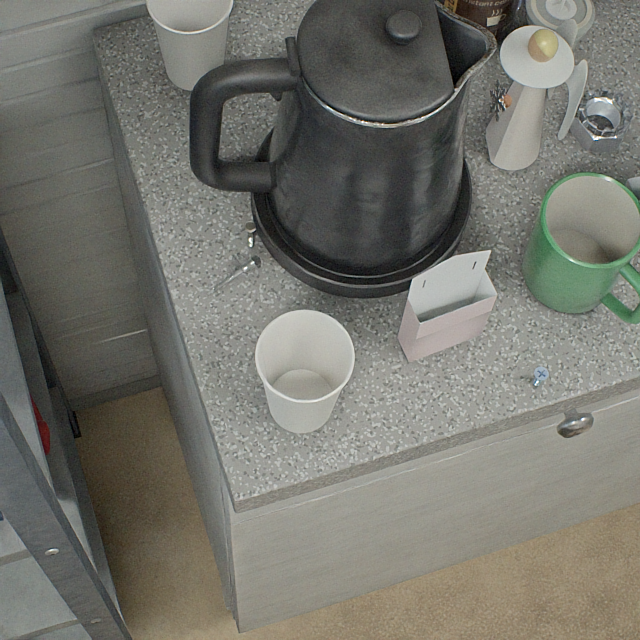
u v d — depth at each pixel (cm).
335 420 100.6
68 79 119.7
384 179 91.8
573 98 101.0
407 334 100.2
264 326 103.4
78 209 141.8
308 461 99.2
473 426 101.0
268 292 104.5
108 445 192.4
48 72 117.7
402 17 86.2
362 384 101.9
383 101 86.1
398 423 100.8
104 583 171.5
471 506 141.9
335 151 90.1
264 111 111.1
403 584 186.5
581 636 184.6
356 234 97.9
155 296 129.0
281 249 103.6
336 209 95.8
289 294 104.6
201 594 184.5
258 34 114.2
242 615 156.5
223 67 88.5
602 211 103.3
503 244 107.2
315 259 102.9
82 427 193.3
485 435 104.0
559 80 97.7
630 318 101.2
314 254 102.4
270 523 119.8
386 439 100.2
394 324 104.0
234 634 182.5
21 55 114.1
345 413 100.9
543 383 102.6
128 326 173.7
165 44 105.6
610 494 163.7
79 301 162.1
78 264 153.3
